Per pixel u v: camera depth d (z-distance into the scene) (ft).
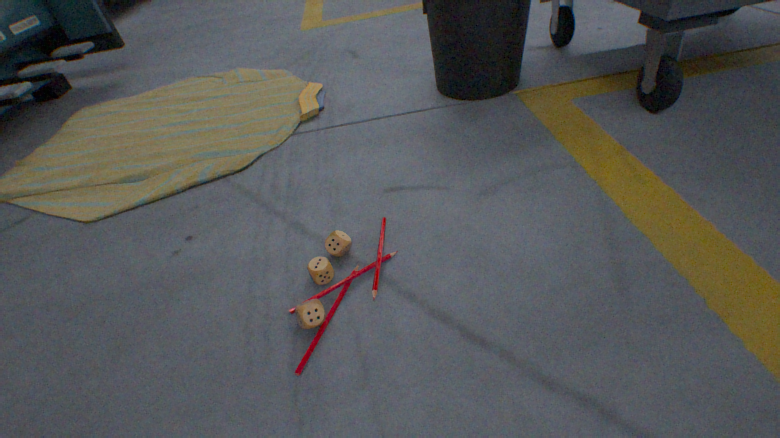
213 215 2.359
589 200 1.979
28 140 3.721
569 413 1.254
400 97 3.227
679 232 1.741
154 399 1.504
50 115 4.170
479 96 2.958
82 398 1.553
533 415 1.265
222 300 1.835
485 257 1.797
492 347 1.462
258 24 5.906
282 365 1.533
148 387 1.547
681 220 1.792
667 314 1.458
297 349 1.578
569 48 3.479
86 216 2.531
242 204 2.402
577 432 1.211
